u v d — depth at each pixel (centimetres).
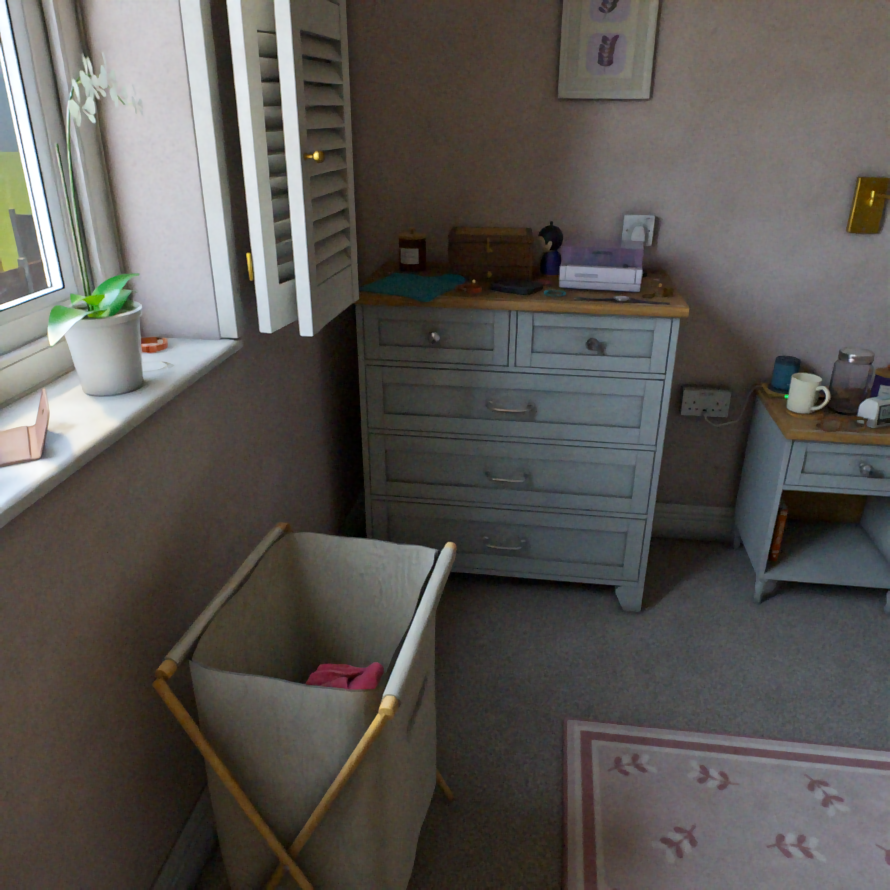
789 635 208.3
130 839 118.8
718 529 251.7
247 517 159.5
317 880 114.5
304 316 137.9
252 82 124.3
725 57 196.1
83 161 124.9
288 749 104.2
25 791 92.7
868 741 173.1
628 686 189.8
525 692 187.7
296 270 134.5
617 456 198.2
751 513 226.9
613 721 178.9
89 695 105.4
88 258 131.6
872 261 211.7
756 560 218.6
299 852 112.8
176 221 132.8
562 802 157.8
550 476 204.2
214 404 140.1
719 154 206.0
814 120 199.2
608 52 199.0
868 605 221.0
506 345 189.9
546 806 156.9
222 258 134.5
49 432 100.8
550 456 200.9
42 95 116.9
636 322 182.8
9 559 87.6
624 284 190.8
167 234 134.0
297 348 184.7
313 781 105.7
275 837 108.1
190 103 124.1
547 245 204.9
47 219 123.3
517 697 186.1
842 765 166.0
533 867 144.1
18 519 88.8
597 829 151.2
